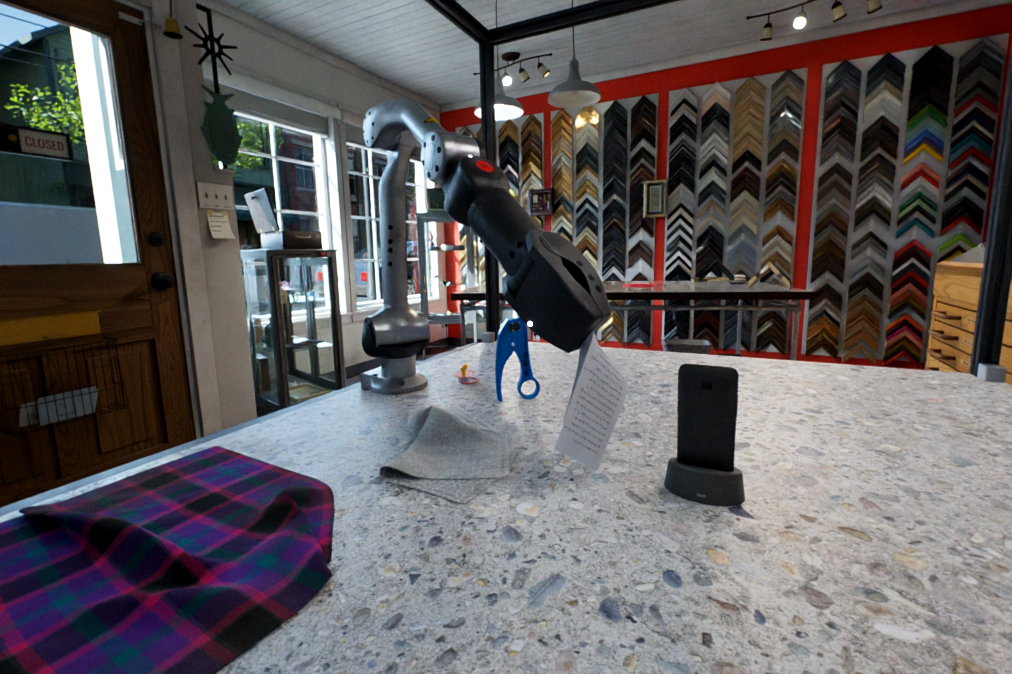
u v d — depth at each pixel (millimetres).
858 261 3633
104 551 375
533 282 505
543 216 4783
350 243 4089
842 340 3752
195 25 2111
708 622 301
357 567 362
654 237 4309
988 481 475
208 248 2211
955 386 799
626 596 326
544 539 393
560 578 345
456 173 573
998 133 3188
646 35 3600
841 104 3531
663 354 1093
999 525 400
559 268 485
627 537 393
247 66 3199
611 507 440
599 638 291
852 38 3473
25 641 295
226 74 3010
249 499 465
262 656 282
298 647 288
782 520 413
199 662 277
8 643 294
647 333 4445
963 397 740
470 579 346
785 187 3768
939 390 778
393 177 785
